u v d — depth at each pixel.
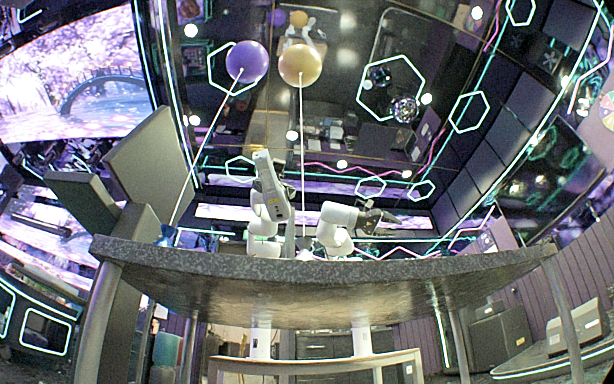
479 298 0.651
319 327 0.718
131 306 0.488
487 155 2.616
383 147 2.924
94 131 2.514
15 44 1.017
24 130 2.179
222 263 0.316
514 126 2.083
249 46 1.018
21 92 1.658
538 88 1.607
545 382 0.563
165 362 1.430
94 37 1.543
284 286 0.324
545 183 1.613
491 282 0.459
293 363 0.736
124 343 0.419
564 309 0.300
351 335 2.148
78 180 0.434
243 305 0.437
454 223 3.294
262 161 0.603
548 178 1.571
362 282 0.323
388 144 2.883
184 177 0.911
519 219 1.973
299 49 1.044
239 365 0.688
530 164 1.834
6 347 0.408
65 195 0.471
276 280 0.311
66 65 1.668
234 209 3.515
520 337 1.418
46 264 2.209
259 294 0.362
